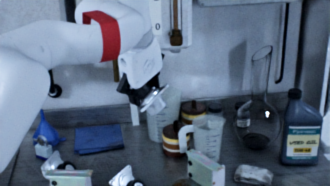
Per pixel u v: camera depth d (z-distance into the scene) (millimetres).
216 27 1601
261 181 1345
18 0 1201
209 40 1618
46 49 784
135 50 1022
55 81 1628
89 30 818
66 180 1298
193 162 1355
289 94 1356
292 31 1633
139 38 904
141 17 893
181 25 1211
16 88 682
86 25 820
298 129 1376
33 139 1501
